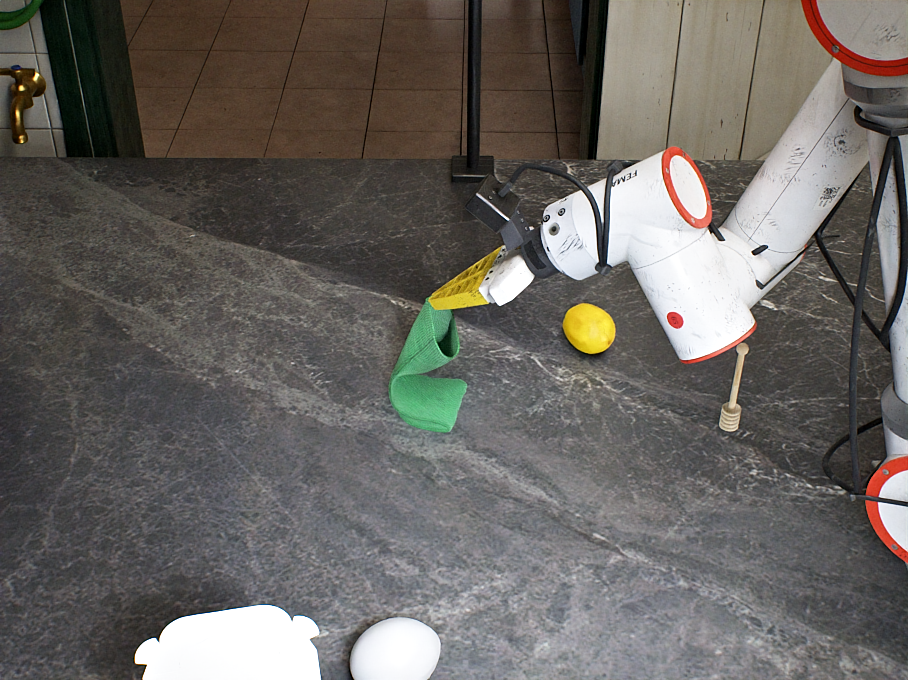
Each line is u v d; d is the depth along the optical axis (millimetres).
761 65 2195
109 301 1540
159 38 3952
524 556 1200
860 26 852
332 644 1116
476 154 1770
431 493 1270
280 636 916
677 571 1185
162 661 904
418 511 1249
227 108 3562
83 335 1484
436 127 3469
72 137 2365
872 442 1331
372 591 1165
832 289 1560
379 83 3691
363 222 1687
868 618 1139
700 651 1109
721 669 1094
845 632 1126
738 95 2232
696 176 1166
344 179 1780
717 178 1782
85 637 1122
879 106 876
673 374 1424
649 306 1531
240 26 4027
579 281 1574
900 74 850
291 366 1436
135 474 1292
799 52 2175
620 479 1286
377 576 1180
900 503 1015
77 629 1129
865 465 1303
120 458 1312
